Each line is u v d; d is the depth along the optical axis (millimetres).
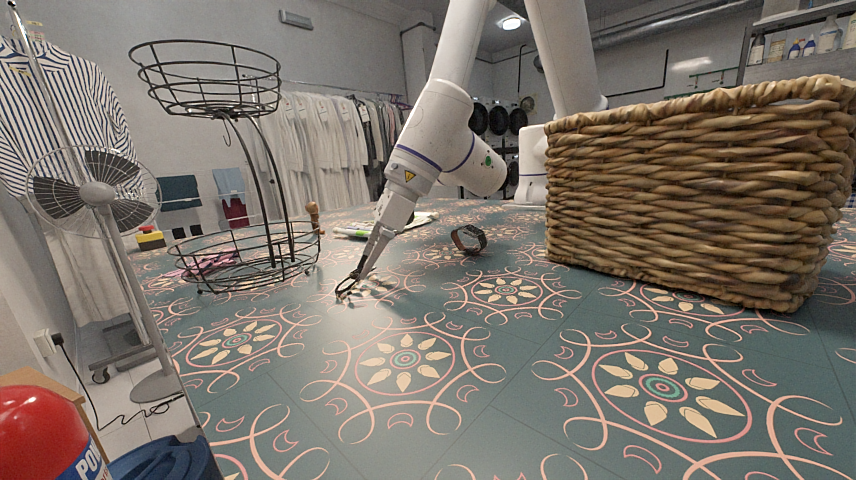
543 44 820
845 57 2086
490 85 6505
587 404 264
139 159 2609
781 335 330
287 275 668
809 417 234
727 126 355
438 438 245
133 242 1836
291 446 250
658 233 444
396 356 354
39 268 1828
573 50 803
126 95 2507
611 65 5175
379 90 4385
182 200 2627
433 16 4509
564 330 374
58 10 2203
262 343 407
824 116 306
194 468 706
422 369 328
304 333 422
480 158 610
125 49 2473
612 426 242
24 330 1094
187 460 722
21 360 1074
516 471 214
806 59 2191
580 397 272
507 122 5463
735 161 362
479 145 604
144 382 1603
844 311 362
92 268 1733
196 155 2897
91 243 1709
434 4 4163
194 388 330
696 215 404
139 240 1034
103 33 2376
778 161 331
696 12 4083
